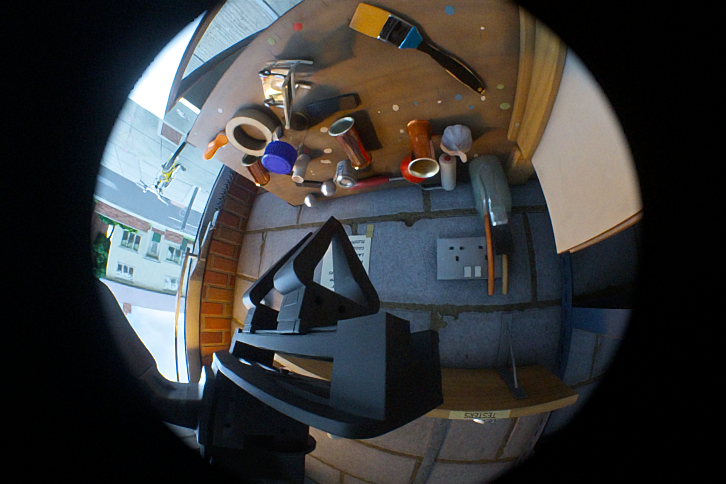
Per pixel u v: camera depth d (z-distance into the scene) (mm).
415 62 150
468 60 128
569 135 92
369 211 488
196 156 1378
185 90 166
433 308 344
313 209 589
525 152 196
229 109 207
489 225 294
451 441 200
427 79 172
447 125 244
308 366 269
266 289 100
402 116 243
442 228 389
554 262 247
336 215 535
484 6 51
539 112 123
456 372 257
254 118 220
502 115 191
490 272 276
